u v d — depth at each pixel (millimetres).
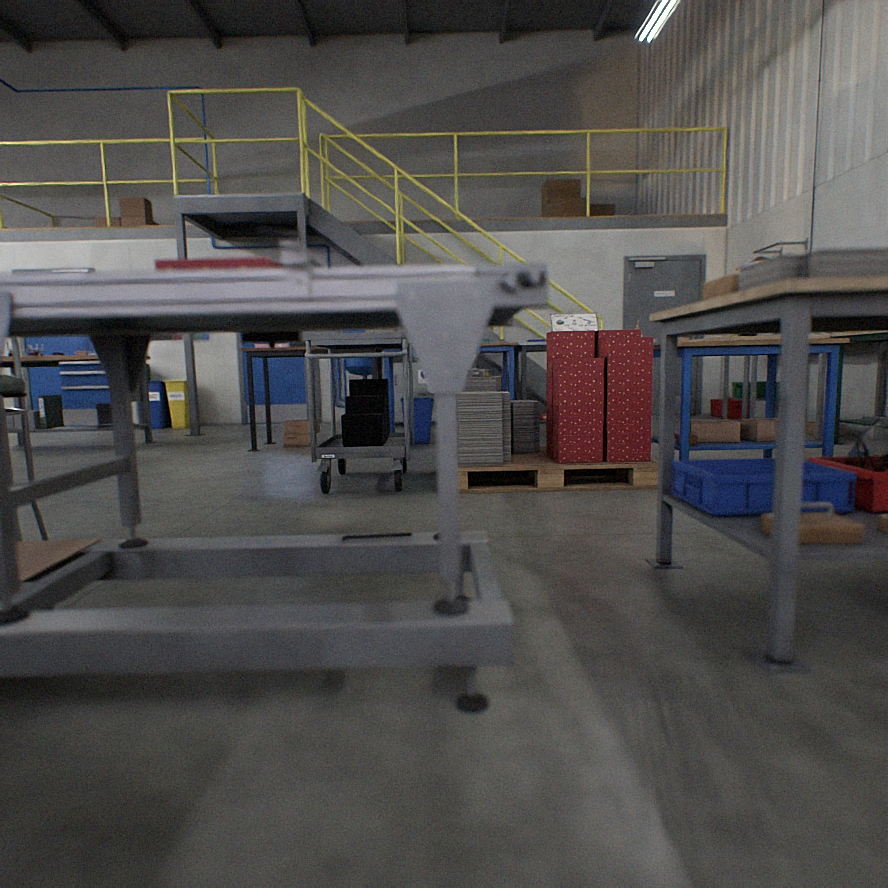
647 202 10639
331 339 3270
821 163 5931
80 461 4895
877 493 1693
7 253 7772
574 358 3261
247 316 1346
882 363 5057
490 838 879
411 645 1159
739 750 1066
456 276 1132
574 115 10999
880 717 1155
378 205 11177
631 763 1038
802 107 6172
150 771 1045
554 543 2338
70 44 10804
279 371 7966
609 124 11022
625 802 946
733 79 7548
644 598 1769
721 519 1676
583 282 7856
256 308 1127
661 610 1680
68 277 1118
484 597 1281
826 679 1297
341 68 10878
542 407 8056
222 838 890
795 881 795
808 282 1220
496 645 1160
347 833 895
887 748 1063
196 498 3335
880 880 794
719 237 7795
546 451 3695
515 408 3719
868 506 1704
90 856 862
